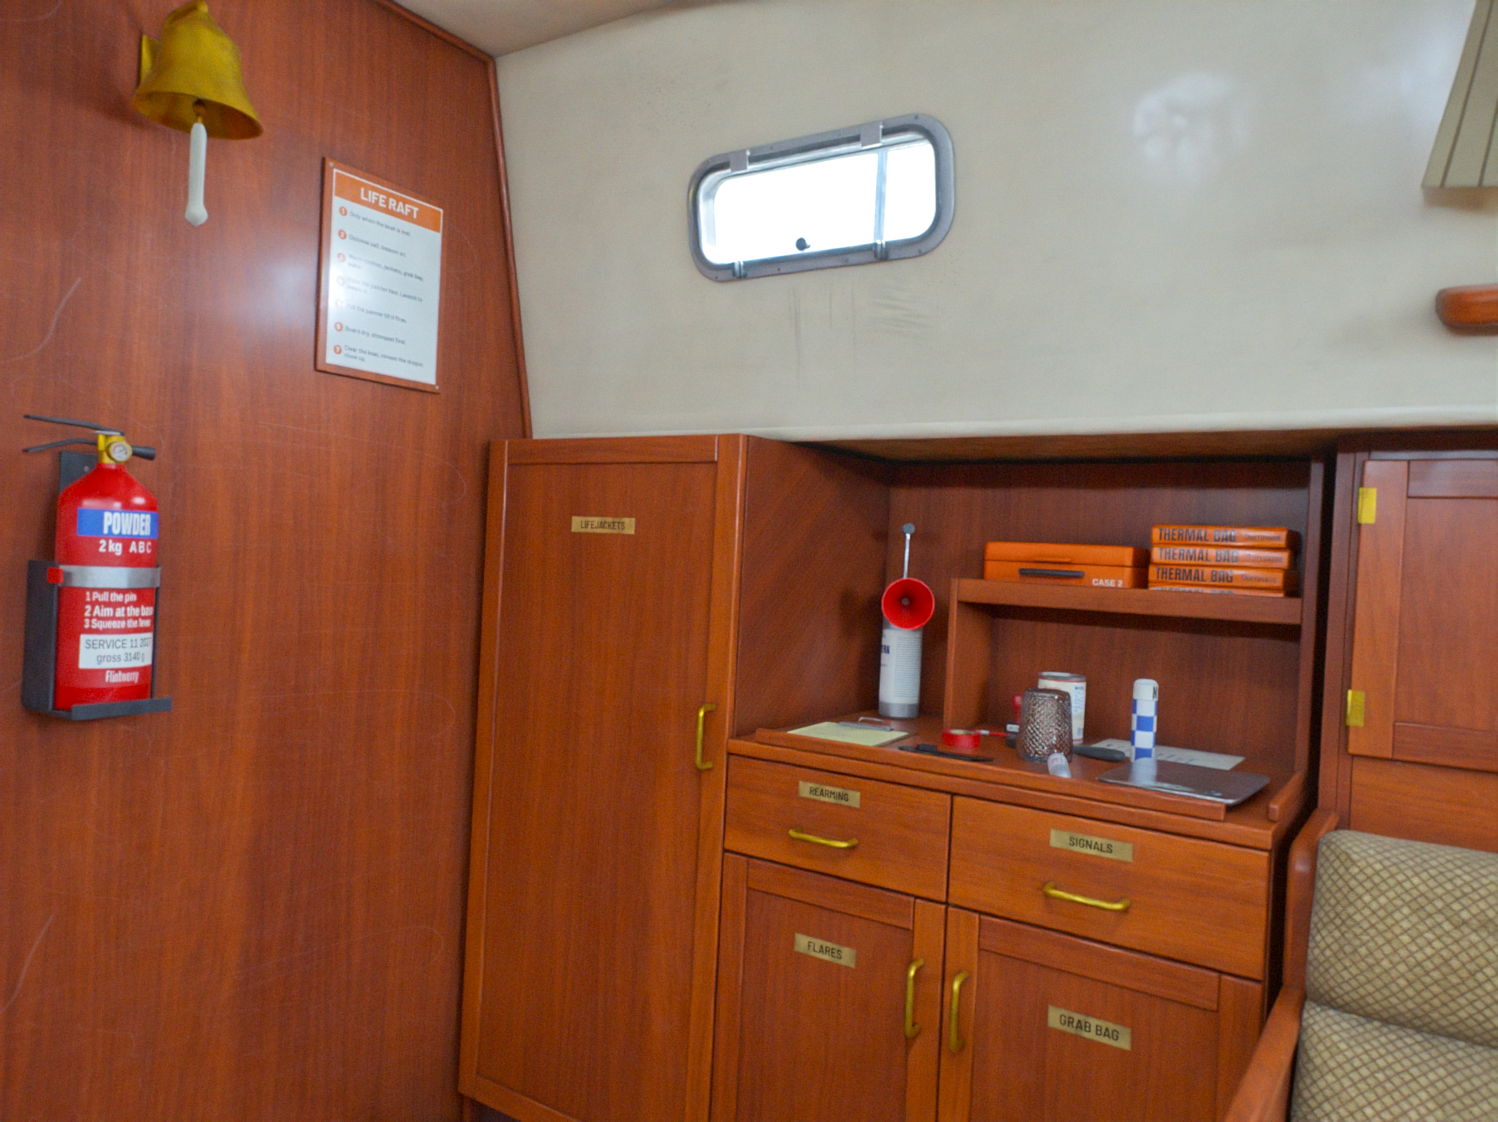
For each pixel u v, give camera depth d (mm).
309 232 1629
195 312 1491
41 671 1304
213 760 1543
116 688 1312
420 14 1762
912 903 1438
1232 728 1690
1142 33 1316
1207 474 1717
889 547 2031
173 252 1463
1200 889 1235
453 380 1871
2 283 1298
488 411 1941
